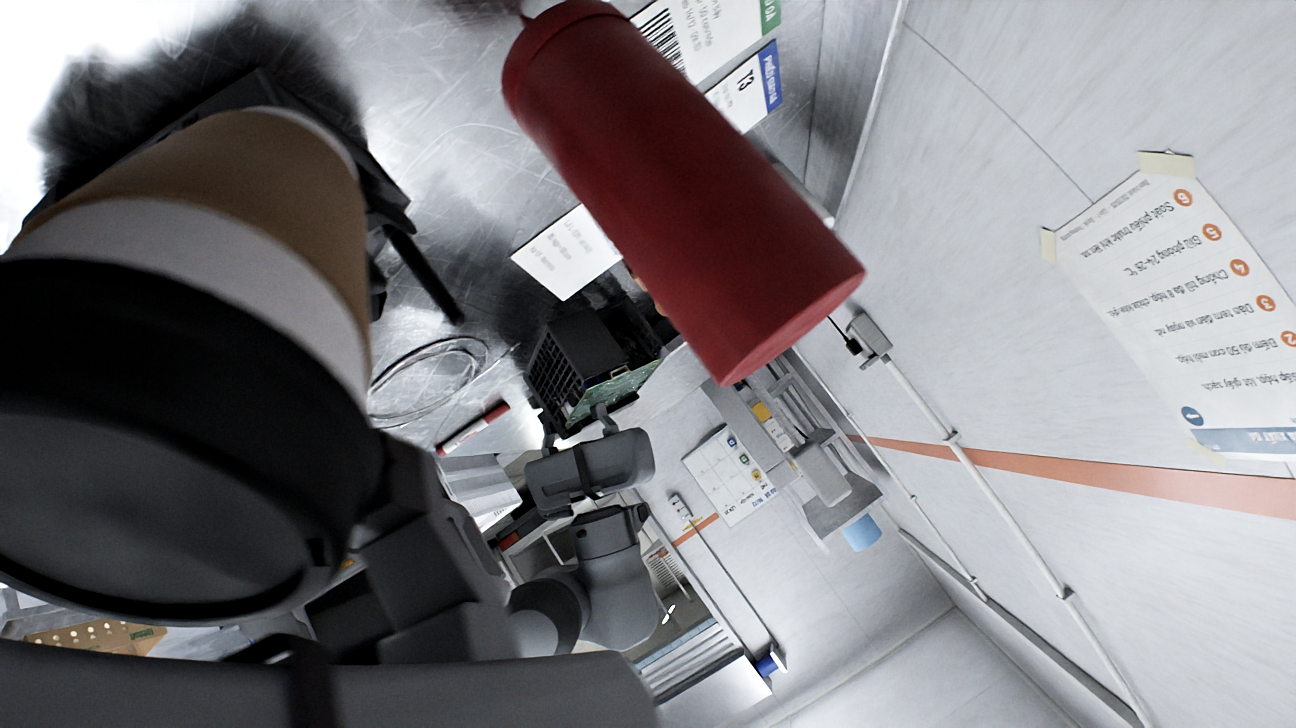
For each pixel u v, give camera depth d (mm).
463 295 461
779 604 3954
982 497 1264
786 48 434
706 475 4219
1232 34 193
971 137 472
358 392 67
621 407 752
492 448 922
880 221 797
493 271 460
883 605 3785
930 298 817
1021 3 313
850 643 3789
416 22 225
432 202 340
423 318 449
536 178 389
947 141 512
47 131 141
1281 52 174
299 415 52
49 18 114
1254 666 462
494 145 332
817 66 492
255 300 52
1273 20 168
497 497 2949
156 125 176
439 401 601
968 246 613
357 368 71
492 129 319
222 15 162
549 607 527
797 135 604
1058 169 394
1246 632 455
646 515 704
